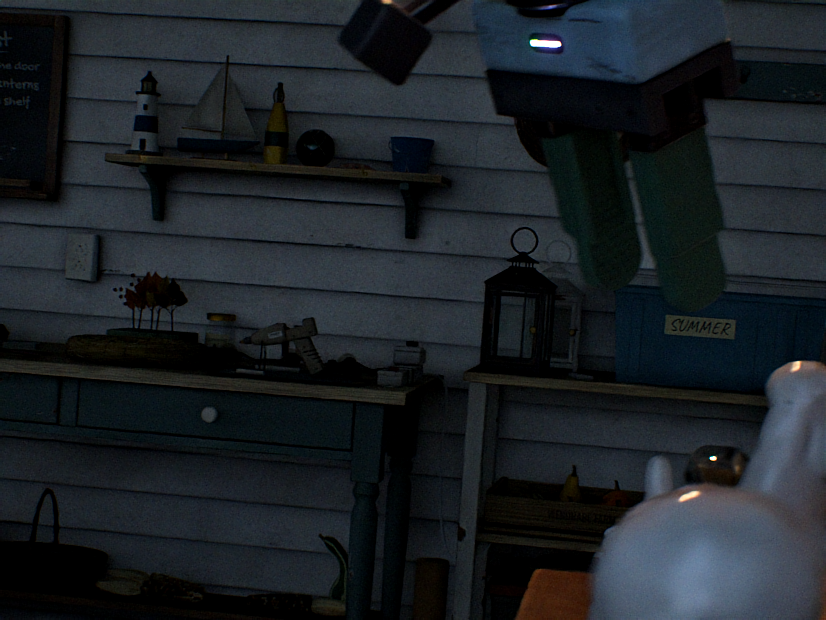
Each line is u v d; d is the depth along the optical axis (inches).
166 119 160.08
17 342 147.88
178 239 160.37
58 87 160.26
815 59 151.22
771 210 151.96
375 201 156.94
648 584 7.31
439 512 156.95
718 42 23.83
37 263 161.99
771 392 22.14
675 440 153.65
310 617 148.06
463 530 139.39
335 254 158.14
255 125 158.82
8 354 140.74
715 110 152.52
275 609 148.89
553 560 147.77
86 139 160.89
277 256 158.89
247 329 159.62
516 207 155.10
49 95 160.74
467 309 156.43
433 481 157.36
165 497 161.24
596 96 24.03
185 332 156.85
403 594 157.70
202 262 159.81
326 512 158.97
